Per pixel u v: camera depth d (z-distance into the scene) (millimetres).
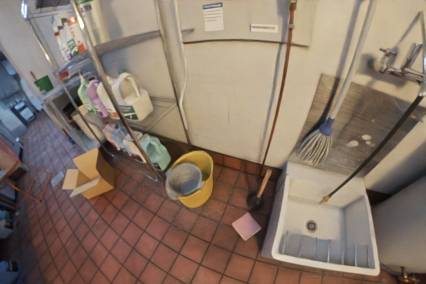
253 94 656
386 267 367
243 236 743
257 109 704
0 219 521
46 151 1523
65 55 547
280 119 683
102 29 365
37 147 1652
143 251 685
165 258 662
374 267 296
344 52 348
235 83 655
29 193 908
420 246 232
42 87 920
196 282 558
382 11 193
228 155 1070
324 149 571
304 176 741
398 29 195
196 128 1009
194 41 574
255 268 598
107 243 691
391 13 182
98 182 921
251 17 404
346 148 589
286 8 333
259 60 531
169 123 1106
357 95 412
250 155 970
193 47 599
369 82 356
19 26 699
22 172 1113
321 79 458
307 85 509
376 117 411
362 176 635
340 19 282
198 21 482
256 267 602
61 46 505
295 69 489
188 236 774
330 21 304
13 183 919
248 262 630
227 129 891
